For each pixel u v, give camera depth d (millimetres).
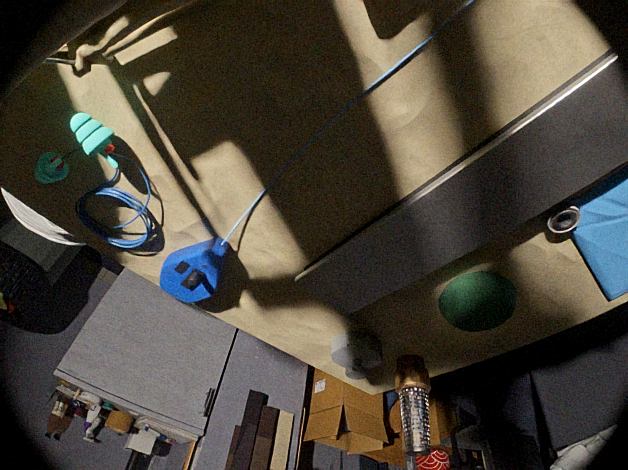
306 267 349
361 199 284
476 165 228
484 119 223
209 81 225
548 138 205
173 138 261
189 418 1306
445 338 425
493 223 262
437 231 274
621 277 309
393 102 223
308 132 246
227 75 221
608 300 338
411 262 304
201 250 325
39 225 581
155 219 328
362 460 2226
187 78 225
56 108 248
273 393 1699
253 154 264
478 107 218
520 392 2364
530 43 183
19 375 1213
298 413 1736
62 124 258
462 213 258
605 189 242
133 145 268
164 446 1508
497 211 253
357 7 184
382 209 289
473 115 222
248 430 1416
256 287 391
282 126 245
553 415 1701
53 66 221
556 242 292
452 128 231
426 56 199
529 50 186
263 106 235
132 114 248
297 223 312
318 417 1771
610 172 234
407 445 380
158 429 1247
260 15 192
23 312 1104
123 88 233
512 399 2469
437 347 443
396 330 423
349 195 283
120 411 1209
